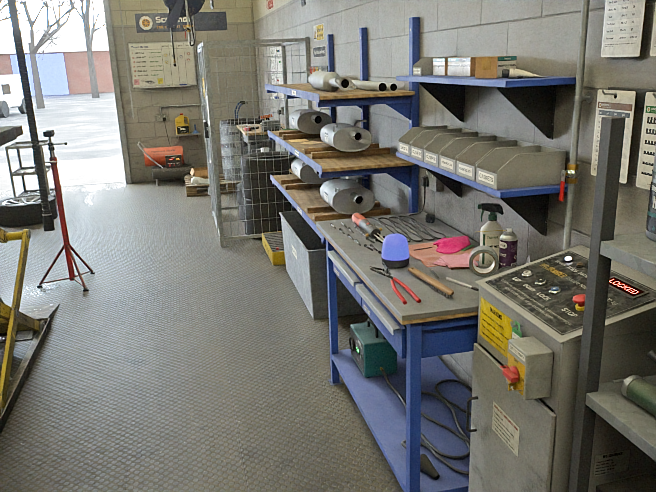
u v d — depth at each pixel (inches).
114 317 176.65
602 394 59.51
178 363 147.83
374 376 123.46
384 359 122.09
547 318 65.81
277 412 125.50
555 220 85.58
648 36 65.59
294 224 207.78
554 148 82.92
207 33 366.99
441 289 85.26
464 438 101.43
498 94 97.36
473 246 106.95
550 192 80.24
